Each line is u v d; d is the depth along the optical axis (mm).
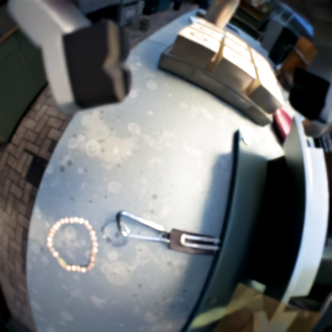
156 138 169
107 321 83
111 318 87
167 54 182
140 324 93
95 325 74
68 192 123
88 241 116
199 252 135
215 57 222
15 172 706
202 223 157
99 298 96
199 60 181
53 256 96
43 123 896
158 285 121
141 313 101
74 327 59
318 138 1577
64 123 964
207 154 184
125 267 119
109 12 1118
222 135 202
